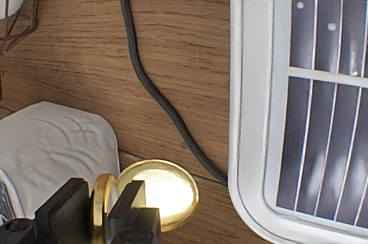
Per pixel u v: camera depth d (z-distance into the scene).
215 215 0.277
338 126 0.090
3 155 0.233
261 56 0.094
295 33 0.087
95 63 0.287
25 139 0.252
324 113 0.091
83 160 0.274
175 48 0.239
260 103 0.099
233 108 0.104
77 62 0.299
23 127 0.268
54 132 0.269
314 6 0.082
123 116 0.291
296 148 0.099
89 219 0.135
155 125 0.275
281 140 0.102
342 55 0.082
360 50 0.079
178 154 0.274
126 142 0.301
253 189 0.112
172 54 0.242
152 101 0.268
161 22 0.237
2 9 0.258
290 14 0.086
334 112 0.089
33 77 0.346
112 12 0.257
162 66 0.251
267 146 0.104
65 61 0.307
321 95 0.089
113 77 0.281
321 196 0.100
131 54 0.254
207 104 0.242
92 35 0.277
